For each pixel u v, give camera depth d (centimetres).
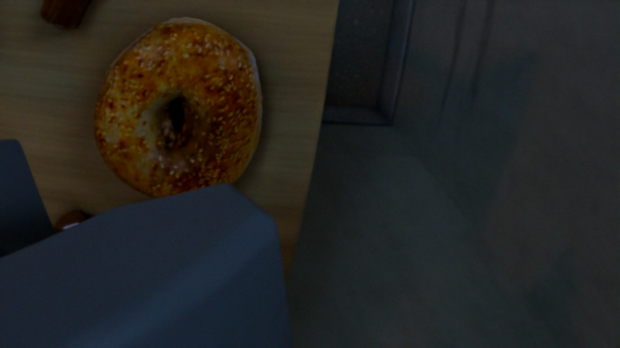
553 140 38.2
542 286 34.4
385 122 89.2
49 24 21.1
